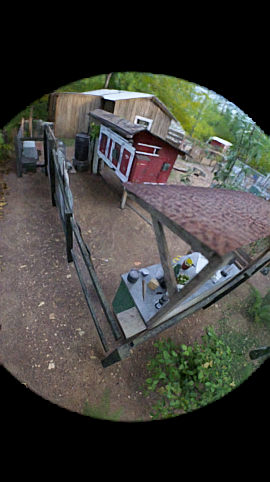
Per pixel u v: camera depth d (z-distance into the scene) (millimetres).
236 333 2429
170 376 1404
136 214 4140
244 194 1809
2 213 2864
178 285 1467
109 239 3203
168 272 888
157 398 1569
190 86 12652
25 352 1550
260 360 2125
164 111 7454
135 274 1571
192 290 724
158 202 838
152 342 2035
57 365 1568
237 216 948
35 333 1726
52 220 3141
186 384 1471
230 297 2971
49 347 1672
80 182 4568
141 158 3069
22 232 2714
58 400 1309
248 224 849
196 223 713
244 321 2646
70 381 1493
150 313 1431
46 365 1532
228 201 1252
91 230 3246
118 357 1020
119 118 3064
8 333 1620
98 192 4422
